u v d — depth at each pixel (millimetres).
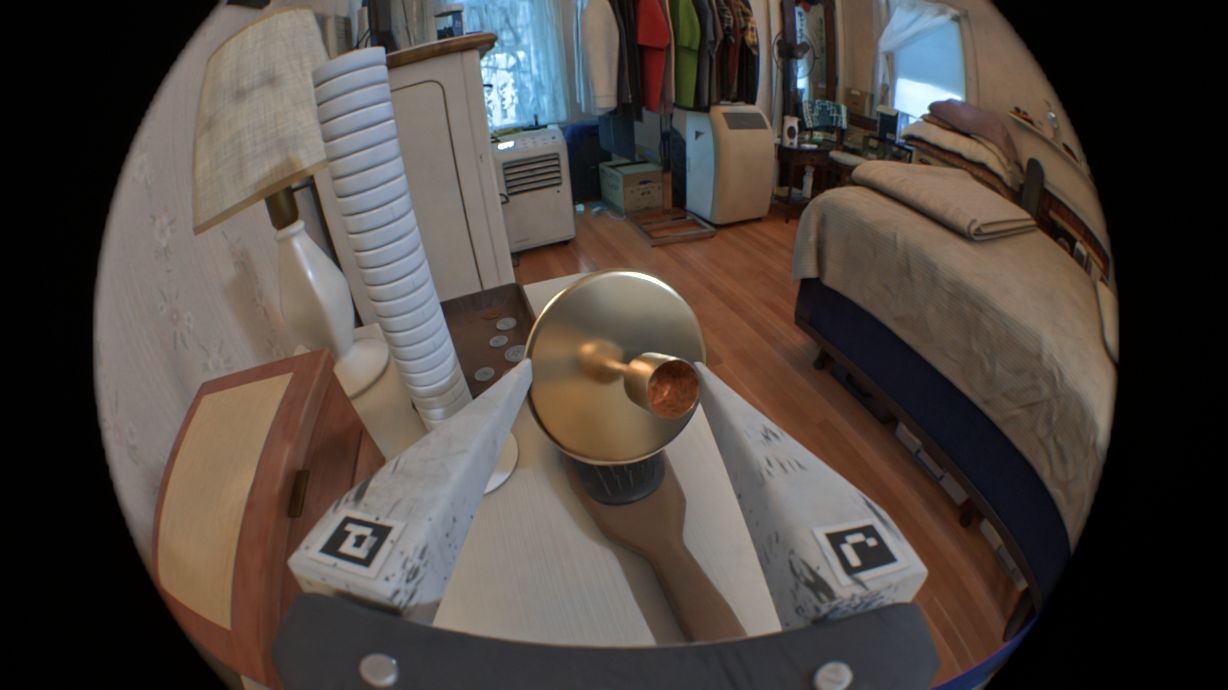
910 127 2020
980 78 1438
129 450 113
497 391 146
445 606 197
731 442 119
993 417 656
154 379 182
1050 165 1086
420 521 73
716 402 141
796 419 1278
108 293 97
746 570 208
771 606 187
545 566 222
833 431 1214
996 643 388
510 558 227
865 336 1102
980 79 1444
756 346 1601
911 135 2067
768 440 110
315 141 219
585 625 190
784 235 2472
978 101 1588
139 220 149
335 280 321
